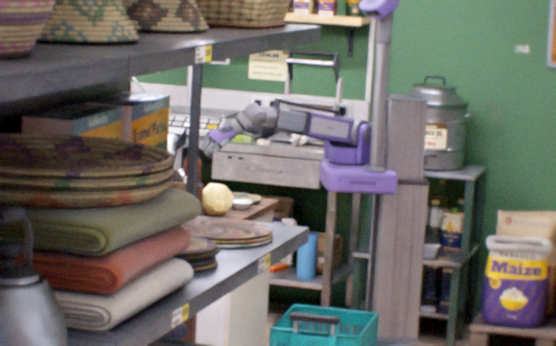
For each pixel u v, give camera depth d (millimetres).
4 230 2236
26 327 1983
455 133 7642
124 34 2295
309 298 8271
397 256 6494
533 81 7812
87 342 2155
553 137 7818
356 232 8085
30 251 2080
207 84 8283
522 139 7862
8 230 2234
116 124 2822
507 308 7406
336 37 8062
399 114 6433
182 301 2430
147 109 2970
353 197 8067
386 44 6303
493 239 7500
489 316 7454
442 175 7580
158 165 2308
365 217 8135
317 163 7532
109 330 2227
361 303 7699
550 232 7687
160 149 2458
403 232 6481
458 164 7691
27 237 2078
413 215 6474
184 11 2618
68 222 2211
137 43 2333
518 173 7888
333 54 7798
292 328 6349
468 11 7859
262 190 8270
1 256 2026
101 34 2259
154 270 2393
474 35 7866
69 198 2220
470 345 7446
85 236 2195
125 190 2259
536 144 7846
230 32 2710
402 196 6459
